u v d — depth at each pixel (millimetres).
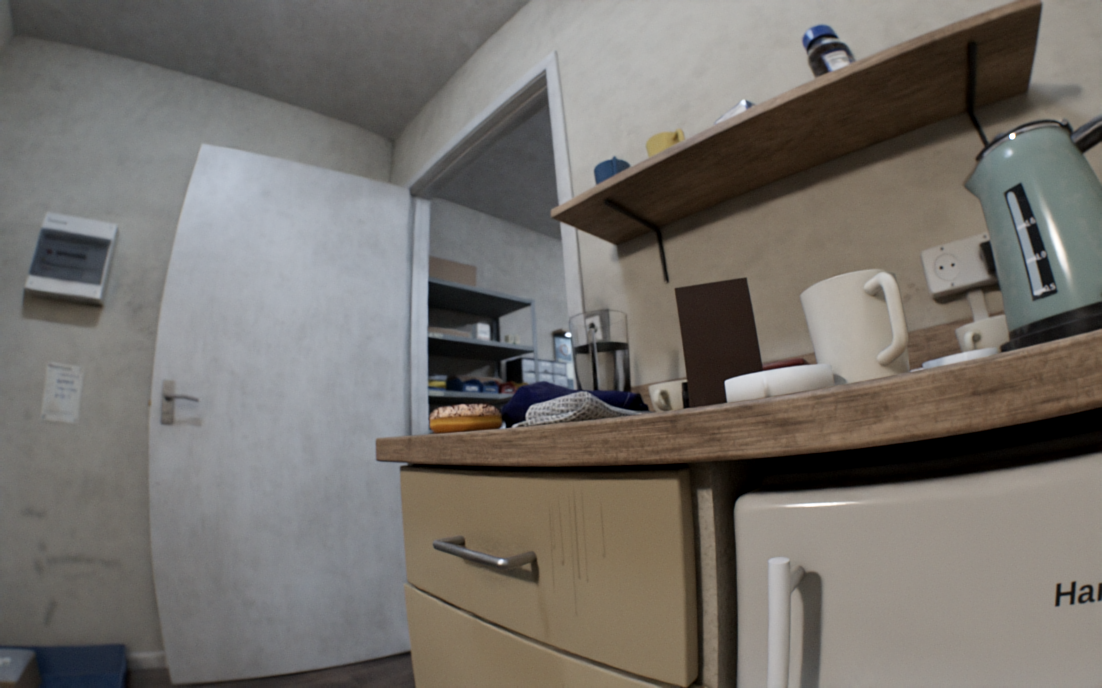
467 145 1673
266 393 1380
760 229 768
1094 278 193
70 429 996
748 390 283
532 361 2978
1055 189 221
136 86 1274
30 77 905
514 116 1509
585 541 313
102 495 1032
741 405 219
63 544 881
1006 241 278
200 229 1319
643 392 911
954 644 141
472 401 2493
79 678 720
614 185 763
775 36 748
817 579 207
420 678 469
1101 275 188
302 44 1495
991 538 143
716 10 858
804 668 198
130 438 1153
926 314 541
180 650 951
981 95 437
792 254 719
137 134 1284
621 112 1055
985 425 131
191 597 1037
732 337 379
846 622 188
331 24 1430
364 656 1333
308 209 1610
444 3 1431
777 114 561
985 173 295
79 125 1093
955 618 145
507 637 361
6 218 877
